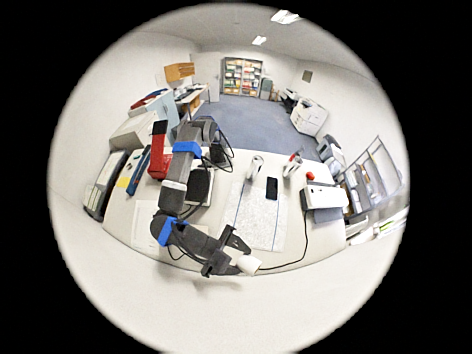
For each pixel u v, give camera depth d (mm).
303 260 370
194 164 631
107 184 572
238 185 566
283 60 2064
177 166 206
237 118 2607
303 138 2403
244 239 434
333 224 452
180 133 220
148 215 460
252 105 3249
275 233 447
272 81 2951
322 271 224
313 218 482
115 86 416
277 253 402
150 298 95
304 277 237
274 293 183
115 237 358
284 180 600
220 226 461
